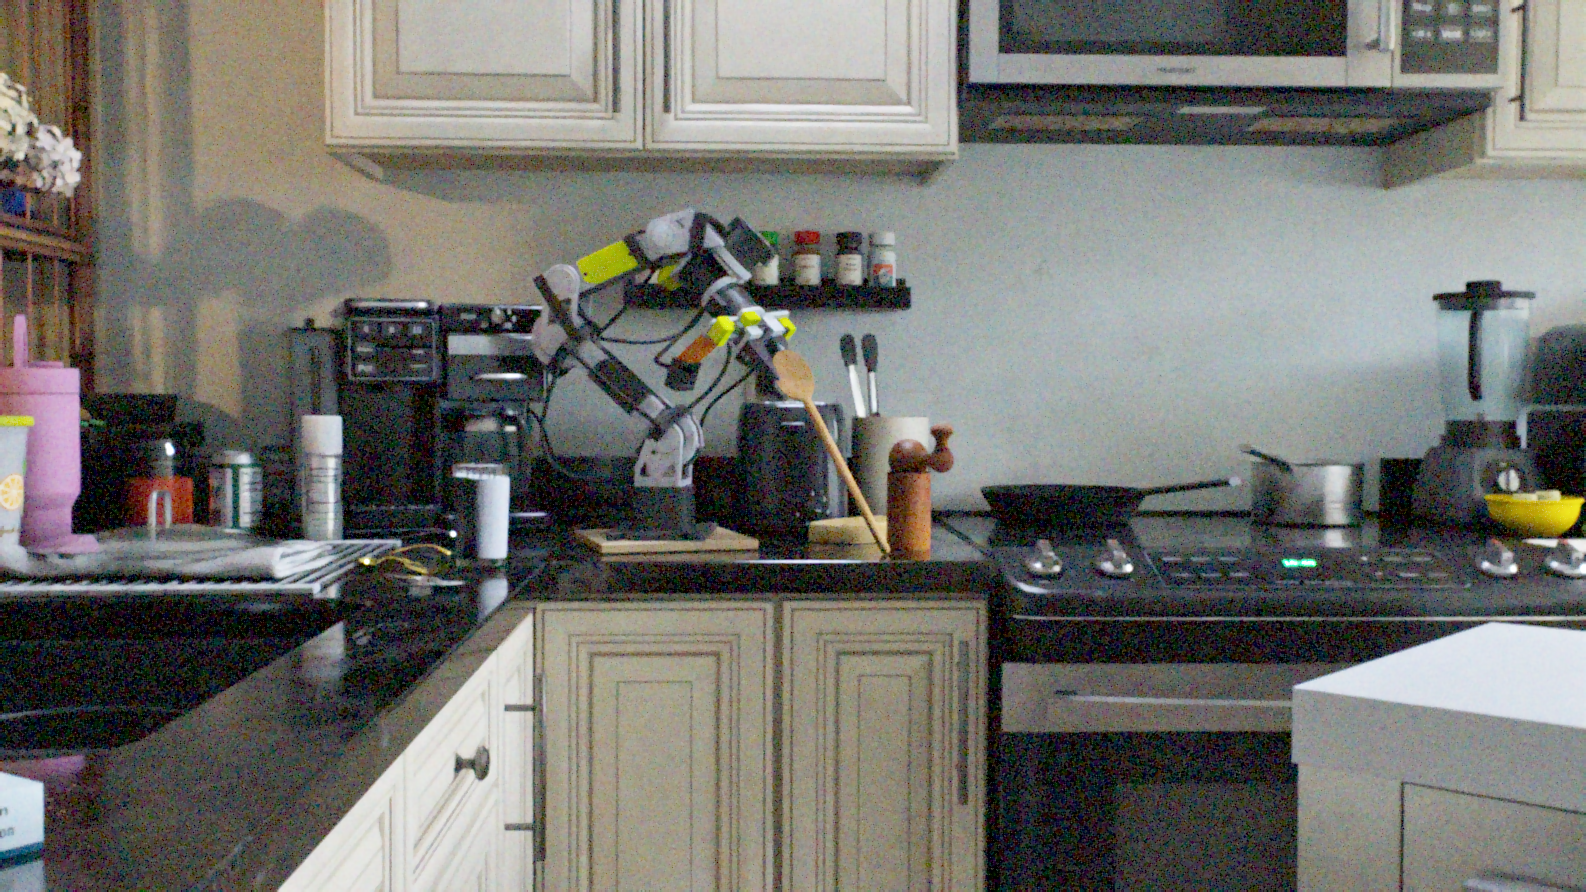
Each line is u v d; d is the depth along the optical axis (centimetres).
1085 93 219.3
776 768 193.2
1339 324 258.6
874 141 221.0
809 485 222.1
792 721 191.0
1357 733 133.6
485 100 219.2
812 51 220.4
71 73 238.1
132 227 248.9
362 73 217.8
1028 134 245.6
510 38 218.4
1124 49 215.0
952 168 254.6
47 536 175.7
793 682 190.7
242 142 249.2
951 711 192.1
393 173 250.5
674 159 238.0
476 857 146.8
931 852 193.2
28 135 180.8
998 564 191.4
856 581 188.5
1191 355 257.7
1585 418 232.0
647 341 215.7
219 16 248.3
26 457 173.4
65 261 240.2
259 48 248.7
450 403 233.5
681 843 191.1
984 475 256.8
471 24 218.0
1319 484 232.9
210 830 72.6
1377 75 216.7
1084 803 189.6
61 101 247.6
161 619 152.8
